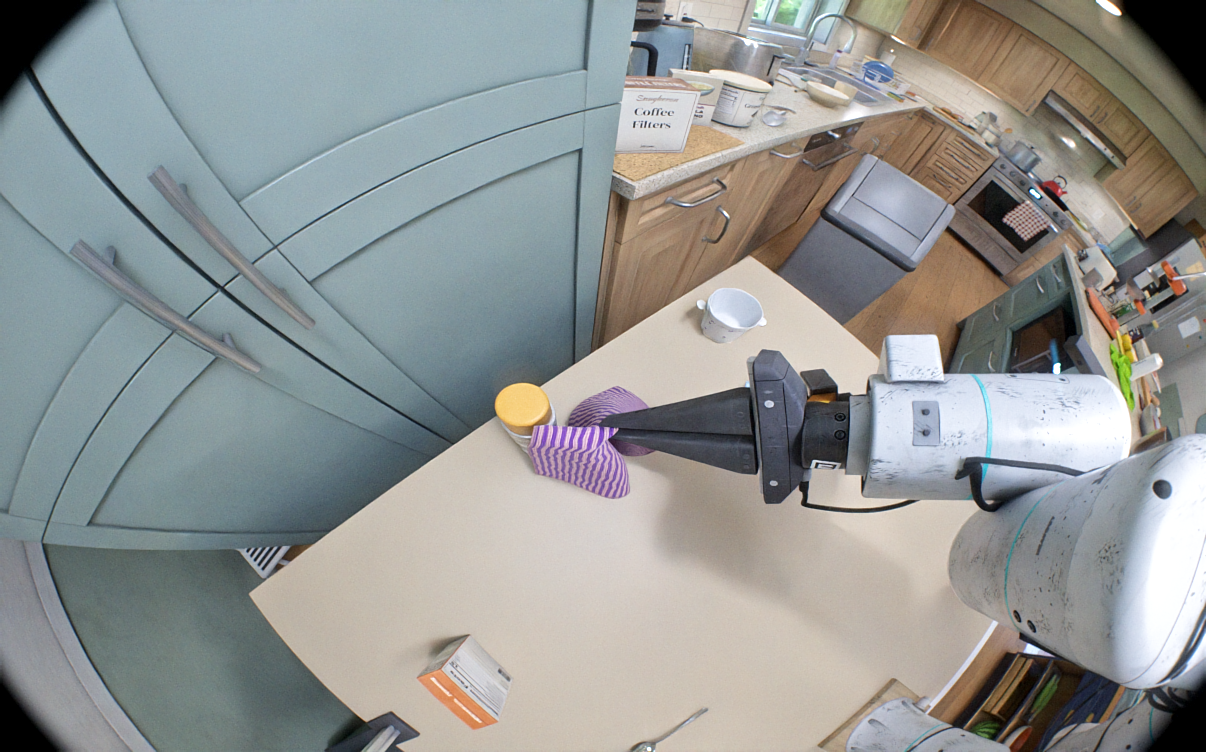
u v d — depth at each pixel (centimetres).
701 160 52.8
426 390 62.8
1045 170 119.1
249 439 36.1
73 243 6.8
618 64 28.0
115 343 14.2
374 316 40.0
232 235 18.5
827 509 26.8
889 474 17.9
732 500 49.4
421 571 42.7
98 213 7.4
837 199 89.4
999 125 123.3
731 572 45.4
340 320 35.4
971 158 143.0
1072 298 69.2
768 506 49.3
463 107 23.8
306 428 44.5
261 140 14.6
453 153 28.2
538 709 35.5
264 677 49.2
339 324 35.7
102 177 6.2
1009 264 176.6
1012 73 68.0
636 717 35.7
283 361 32.7
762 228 128.4
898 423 17.6
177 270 16.2
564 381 54.7
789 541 47.4
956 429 15.5
